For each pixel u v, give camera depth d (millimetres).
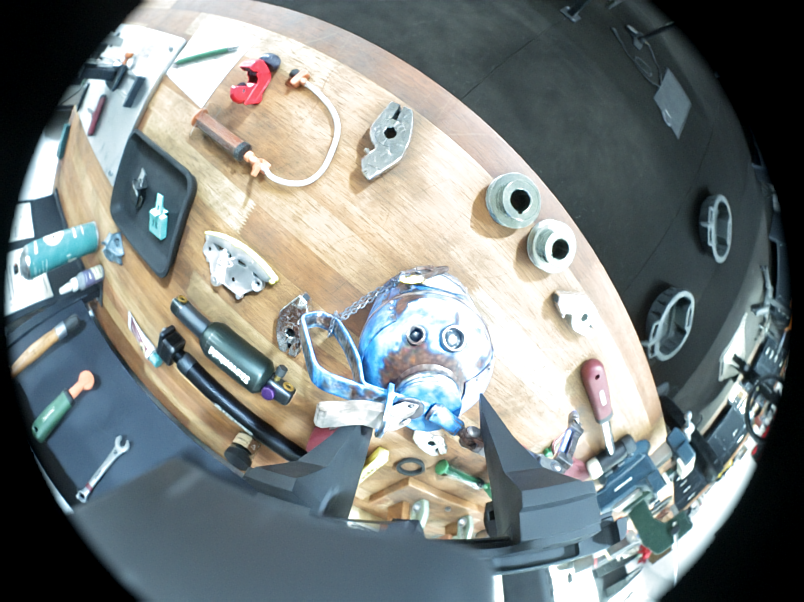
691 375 1221
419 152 211
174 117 193
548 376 285
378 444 341
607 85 678
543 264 225
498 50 716
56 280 198
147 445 234
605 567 640
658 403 301
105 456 154
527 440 327
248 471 81
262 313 279
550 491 59
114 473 151
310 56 175
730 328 1015
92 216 241
